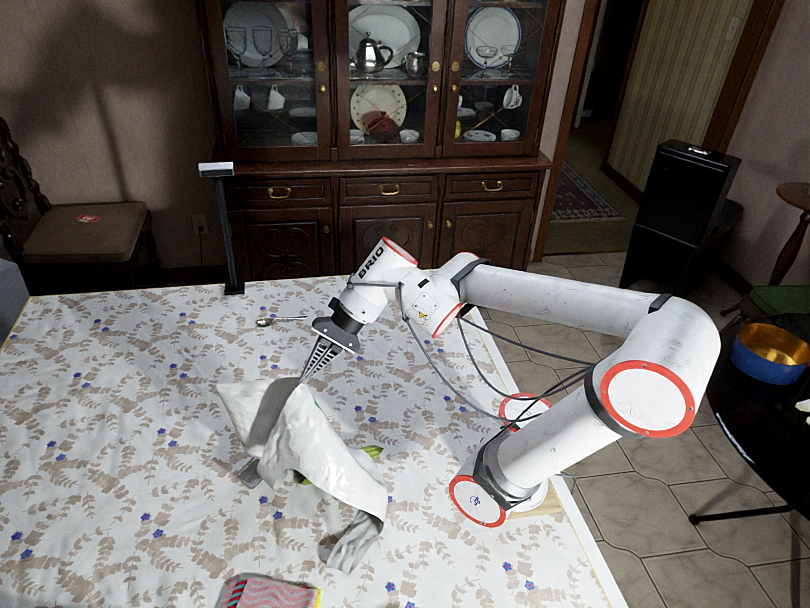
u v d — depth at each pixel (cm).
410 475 130.4
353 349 109.0
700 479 226.2
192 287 185.3
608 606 108.9
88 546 113.7
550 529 121.2
